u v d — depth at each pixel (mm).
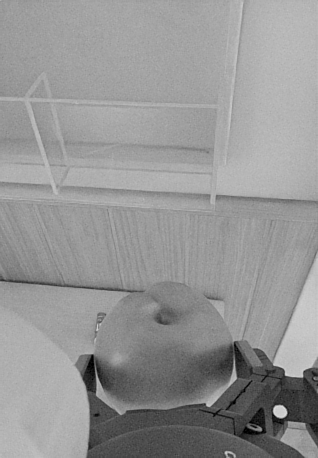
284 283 563
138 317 196
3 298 613
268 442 121
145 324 191
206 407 128
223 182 450
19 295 616
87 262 583
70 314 590
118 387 187
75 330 572
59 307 599
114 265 580
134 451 81
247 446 87
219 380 196
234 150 416
